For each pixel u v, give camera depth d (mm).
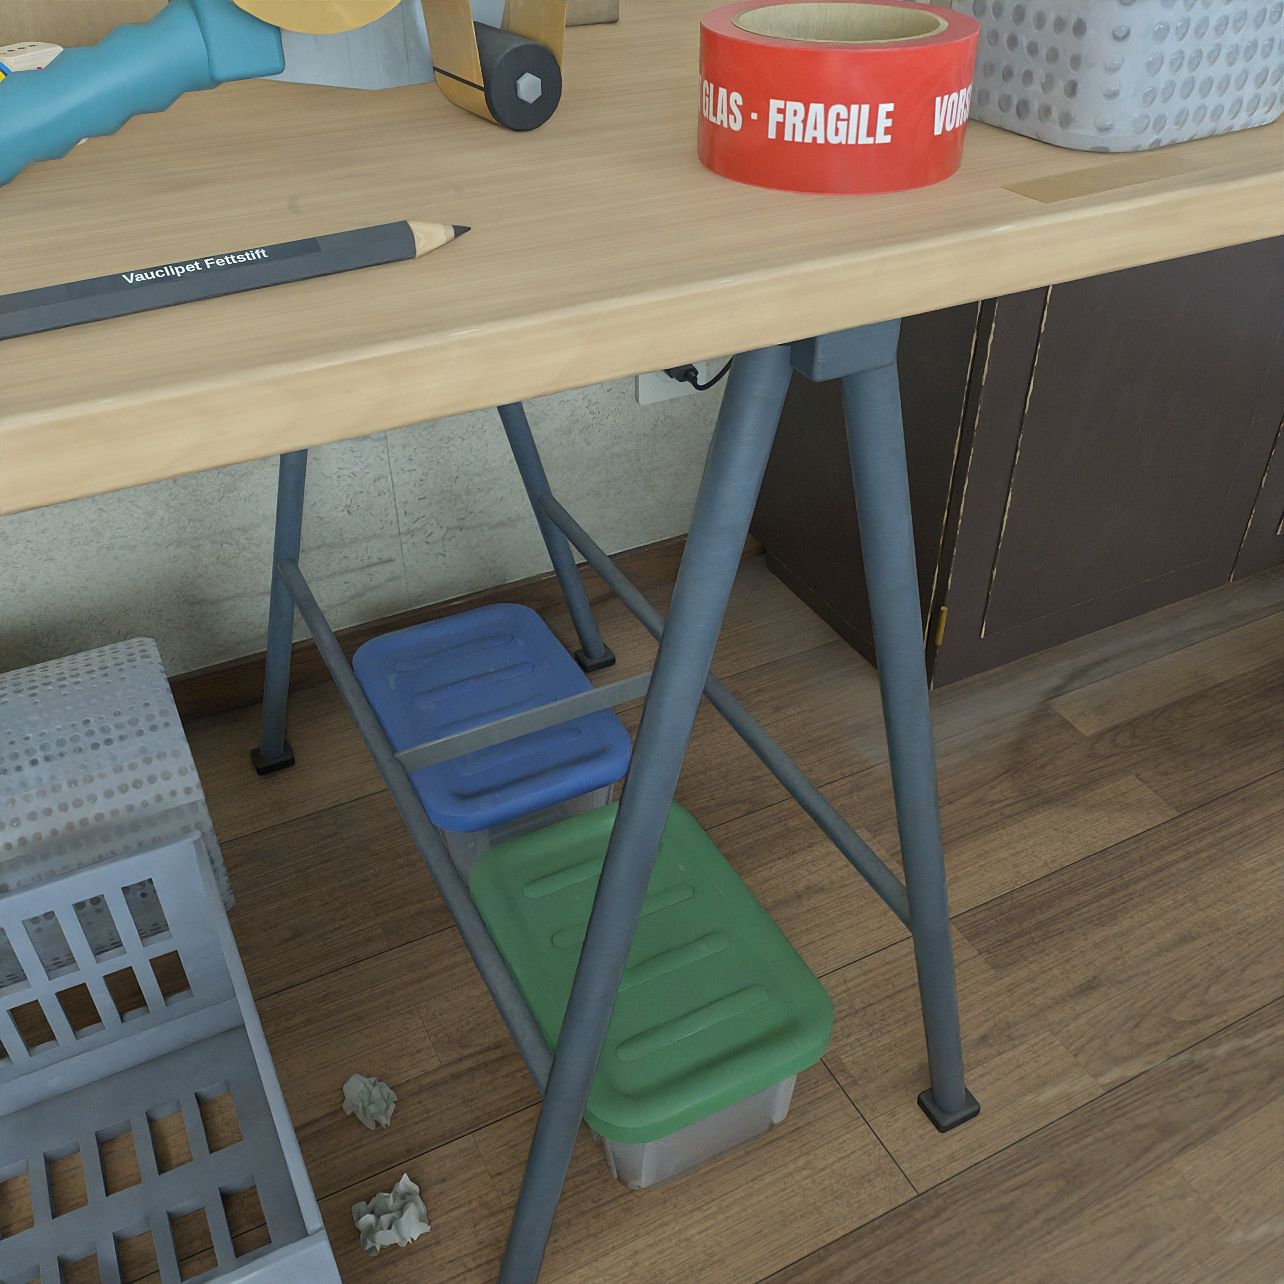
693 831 1041
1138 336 1164
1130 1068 1014
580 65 631
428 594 1441
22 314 346
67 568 1222
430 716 1168
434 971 1096
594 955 650
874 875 857
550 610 1524
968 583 1252
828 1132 969
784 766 945
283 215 439
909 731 665
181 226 430
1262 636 1493
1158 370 1204
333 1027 1049
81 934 903
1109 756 1321
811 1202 923
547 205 446
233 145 513
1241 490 1390
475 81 513
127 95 454
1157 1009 1060
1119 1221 910
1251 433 1340
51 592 1228
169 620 1305
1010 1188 931
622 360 385
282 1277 660
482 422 1352
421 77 548
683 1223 910
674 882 1000
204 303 372
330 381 344
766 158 454
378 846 1218
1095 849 1212
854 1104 989
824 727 1360
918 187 461
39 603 1228
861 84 431
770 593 1570
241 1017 1026
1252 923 1136
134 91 454
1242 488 1389
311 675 1411
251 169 485
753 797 1272
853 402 528
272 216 438
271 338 350
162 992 1078
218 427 336
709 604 542
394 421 360
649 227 426
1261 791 1276
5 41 589
